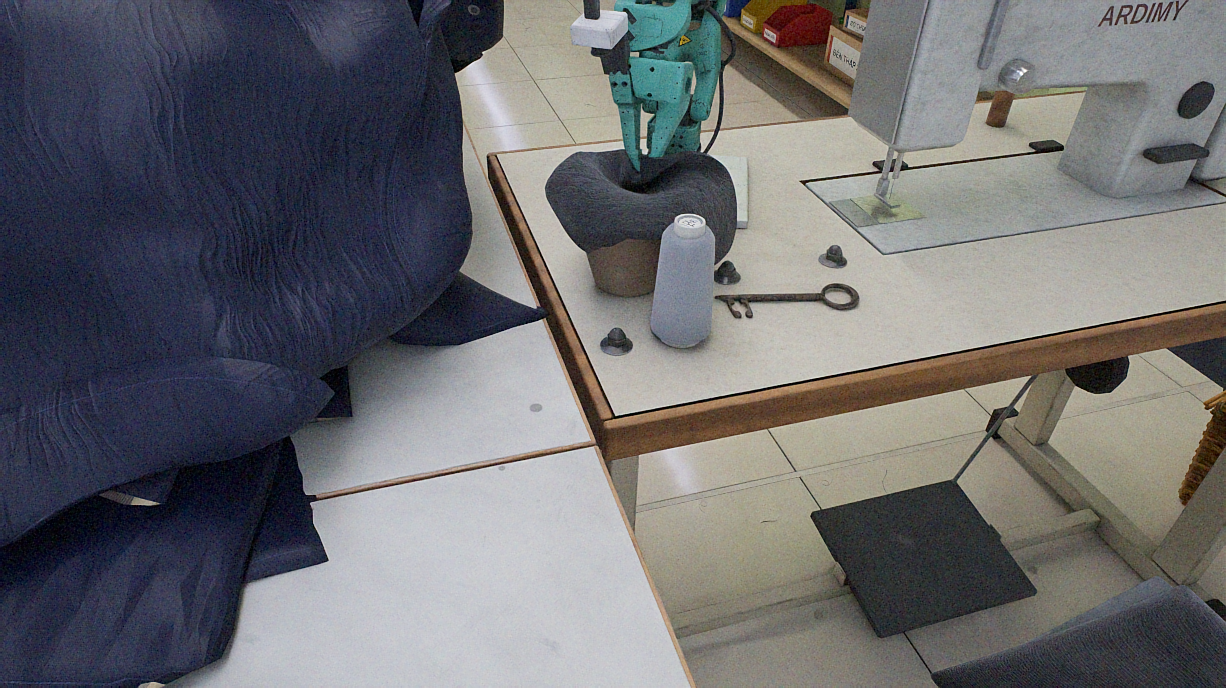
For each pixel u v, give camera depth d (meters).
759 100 3.344
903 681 1.247
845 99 2.788
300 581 0.496
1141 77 0.845
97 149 0.465
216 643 0.450
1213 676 0.736
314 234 0.563
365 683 0.442
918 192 0.950
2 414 0.473
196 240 0.493
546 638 0.466
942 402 1.788
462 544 0.521
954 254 0.832
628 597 0.489
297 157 0.549
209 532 0.502
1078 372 1.030
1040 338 0.713
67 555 0.482
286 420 0.483
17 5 0.463
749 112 3.229
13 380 0.476
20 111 0.456
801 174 0.987
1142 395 1.816
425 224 0.618
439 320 0.689
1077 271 0.807
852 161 1.021
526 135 3.010
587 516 0.541
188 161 0.492
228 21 0.523
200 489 0.530
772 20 3.353
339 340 0.548
